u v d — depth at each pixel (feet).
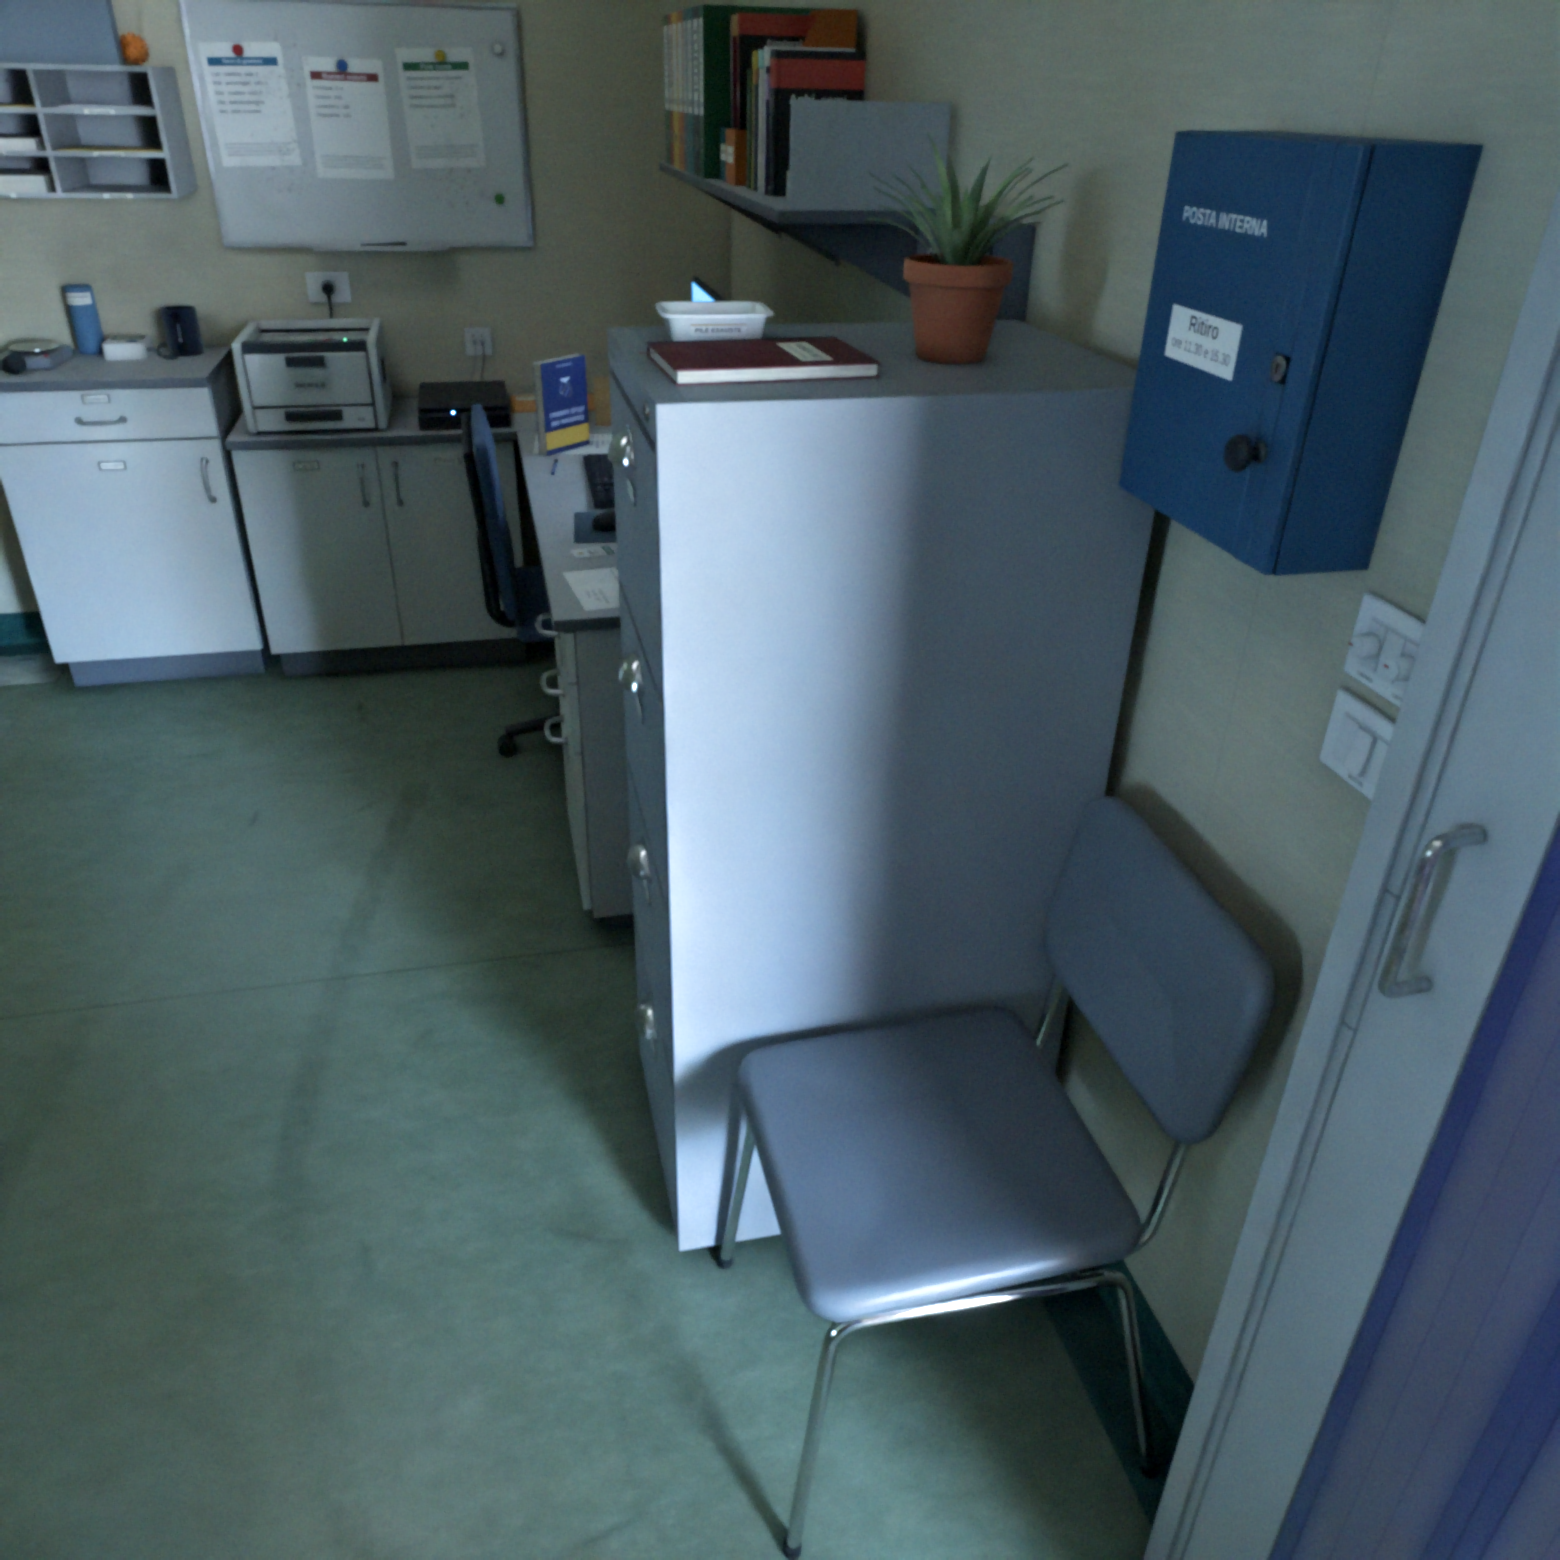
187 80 11.019
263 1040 7.788
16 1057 7.612
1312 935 4.332
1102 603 5.021
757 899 5.368
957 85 6.656
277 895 9.162
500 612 9.830
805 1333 6.037
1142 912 4.915
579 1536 5.177
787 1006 5.708
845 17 7.928
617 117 11.905
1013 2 5.913
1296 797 4.346
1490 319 3.324
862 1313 4.495
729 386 4.503
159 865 9.477
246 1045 7.745
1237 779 4.691
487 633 12.515
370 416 11.287
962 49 6.547
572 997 8.210
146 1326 6.002
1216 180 3.850
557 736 11.464
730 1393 5.754
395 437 11.331
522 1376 5.809
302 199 11.629
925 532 4.693
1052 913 5.544
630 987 8.312
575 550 8.645
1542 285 2.625
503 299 12.470
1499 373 3.311
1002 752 5.274
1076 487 4.741
